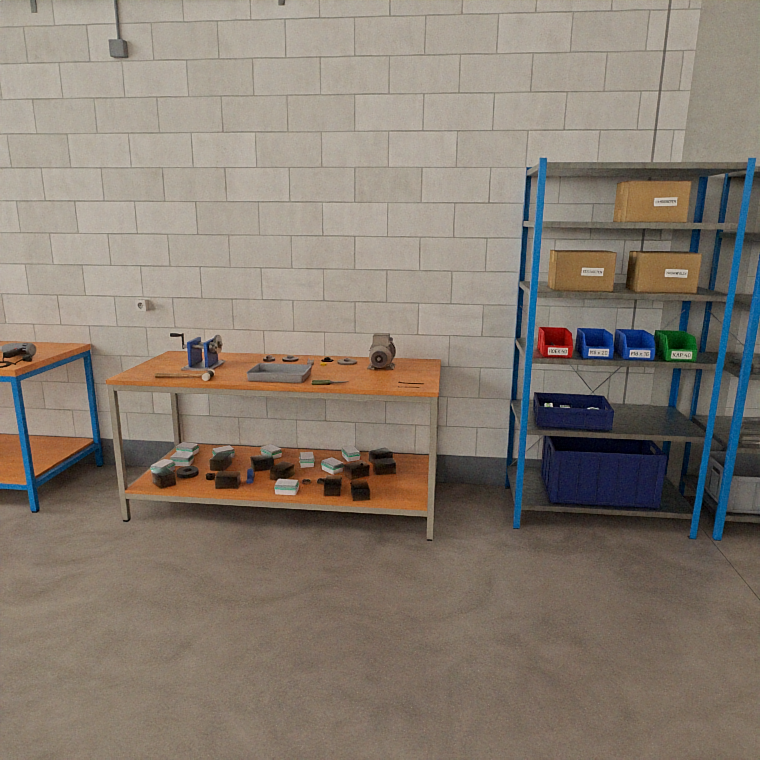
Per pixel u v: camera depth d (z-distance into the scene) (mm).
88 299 4057
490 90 3467
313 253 3816
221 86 3619
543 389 3880
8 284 4092
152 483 3590
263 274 3885
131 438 4290
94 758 1995
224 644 2538
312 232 3783
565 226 3060
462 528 3511
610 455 3378
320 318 3919
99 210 3893
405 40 3448
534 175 3477
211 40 3559
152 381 3303
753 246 3528
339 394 3204
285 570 3076
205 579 2993
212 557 3188
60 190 3887
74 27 3623
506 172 3571
